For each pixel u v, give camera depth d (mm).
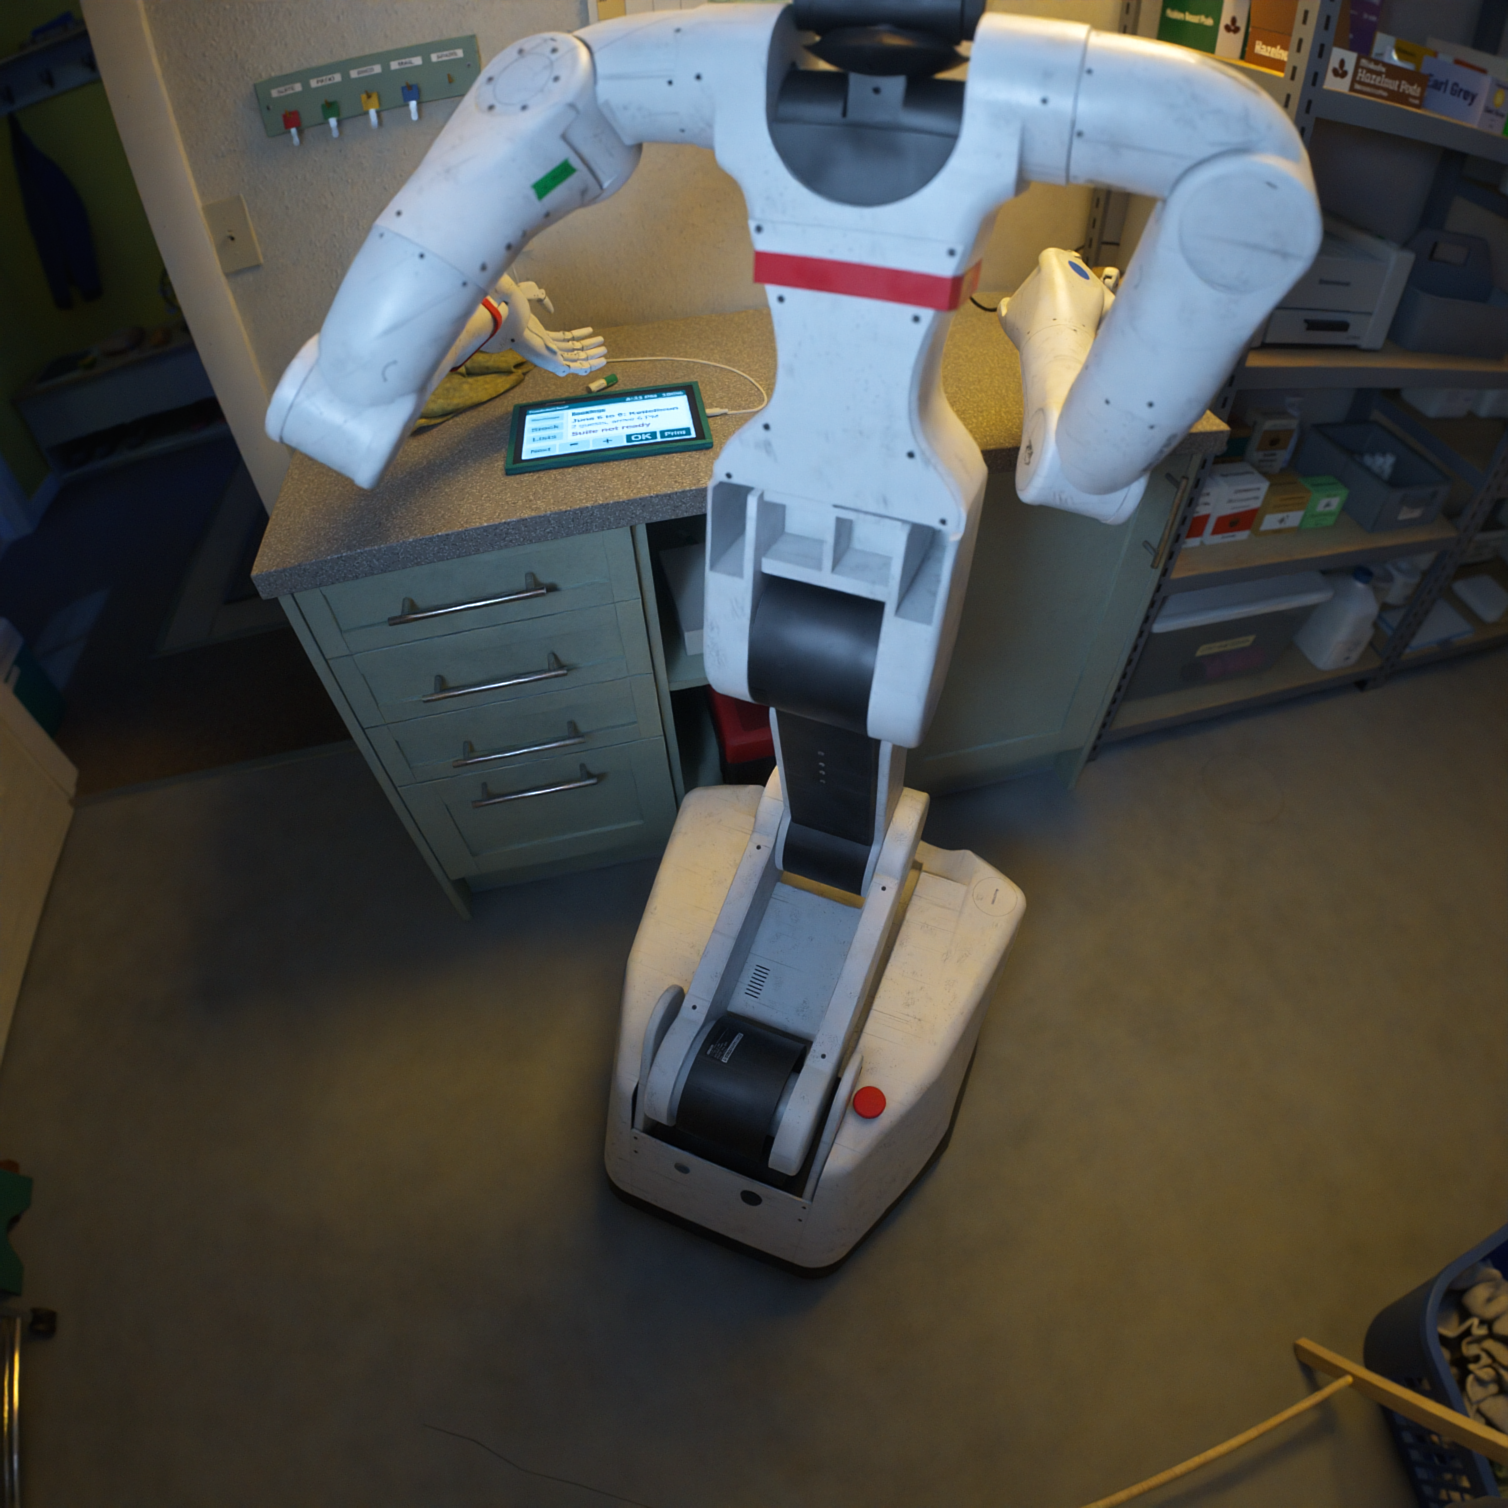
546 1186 1243
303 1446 933
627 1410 1011
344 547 901
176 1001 1438
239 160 951
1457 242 1151
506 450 1028
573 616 1099
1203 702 1787
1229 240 408
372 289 473
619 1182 1132
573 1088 1357
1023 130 405
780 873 1149
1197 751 1820
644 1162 1066
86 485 2878
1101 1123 1286
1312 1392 944
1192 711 1773
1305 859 1612
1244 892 1569
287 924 1565
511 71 469
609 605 1100
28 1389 906
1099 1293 1099
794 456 600
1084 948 1509
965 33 410
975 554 1197
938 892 1178
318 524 937
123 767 1850
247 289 1094
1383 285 1086
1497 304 1229
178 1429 918
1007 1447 956
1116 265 1352
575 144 493
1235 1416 942
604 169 528
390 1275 1132
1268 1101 1281
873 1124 961
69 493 2850
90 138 2255
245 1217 1173
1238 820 1688
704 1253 1174
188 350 2696
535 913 1589
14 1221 1101
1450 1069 1271
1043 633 1365
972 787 1768
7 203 2285
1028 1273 1131
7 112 2026
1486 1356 797
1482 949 1429
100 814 1750
